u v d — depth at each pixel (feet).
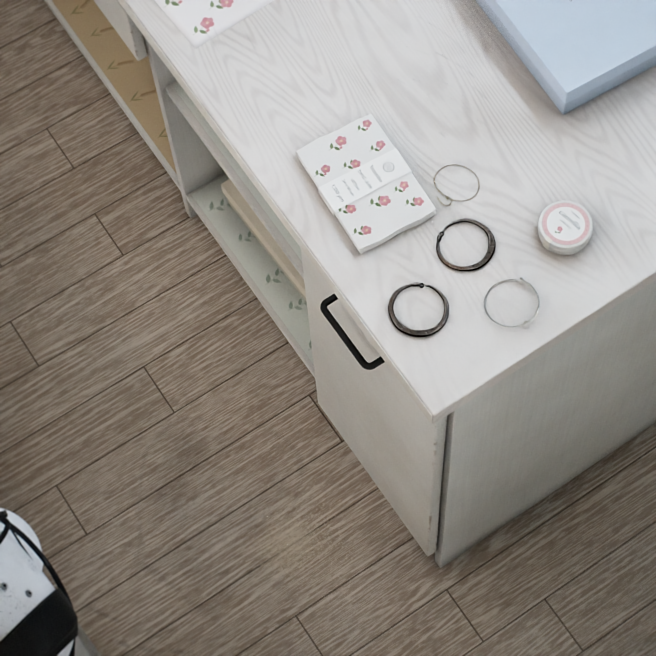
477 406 6.932
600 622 8.797
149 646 8.724
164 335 9.516
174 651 8.713
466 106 7.059
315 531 9.007
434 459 7.313
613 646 8.741
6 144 10.069
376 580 8.889
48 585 4.240
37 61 10.335
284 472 9.155
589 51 6.936
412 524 8.570
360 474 9.153
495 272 6.711
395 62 7.154
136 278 9.675
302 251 7.361
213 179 9.641
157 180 9.966
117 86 9.917
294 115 7.033
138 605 8.820
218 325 9.546
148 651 8.712
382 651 8.721
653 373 8.349
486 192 6.874
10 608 4.105
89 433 9.248
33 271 9.690
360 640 8.746
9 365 9.426
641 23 7.001
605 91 7.086
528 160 6.943
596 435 8.668
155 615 8.797
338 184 6.830
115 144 10.074
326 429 9.269
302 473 9.153
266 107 7.049
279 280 9.354
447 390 6.482
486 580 8.894
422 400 6.466
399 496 8.469
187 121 8.967
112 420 9.283
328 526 9.020
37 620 4.120
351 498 9.092
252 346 9.489
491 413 7.143
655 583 8.893
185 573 8.899
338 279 6.692
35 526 9.008
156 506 9.063
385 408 7.616
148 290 9.641
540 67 6.963
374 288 6.675
